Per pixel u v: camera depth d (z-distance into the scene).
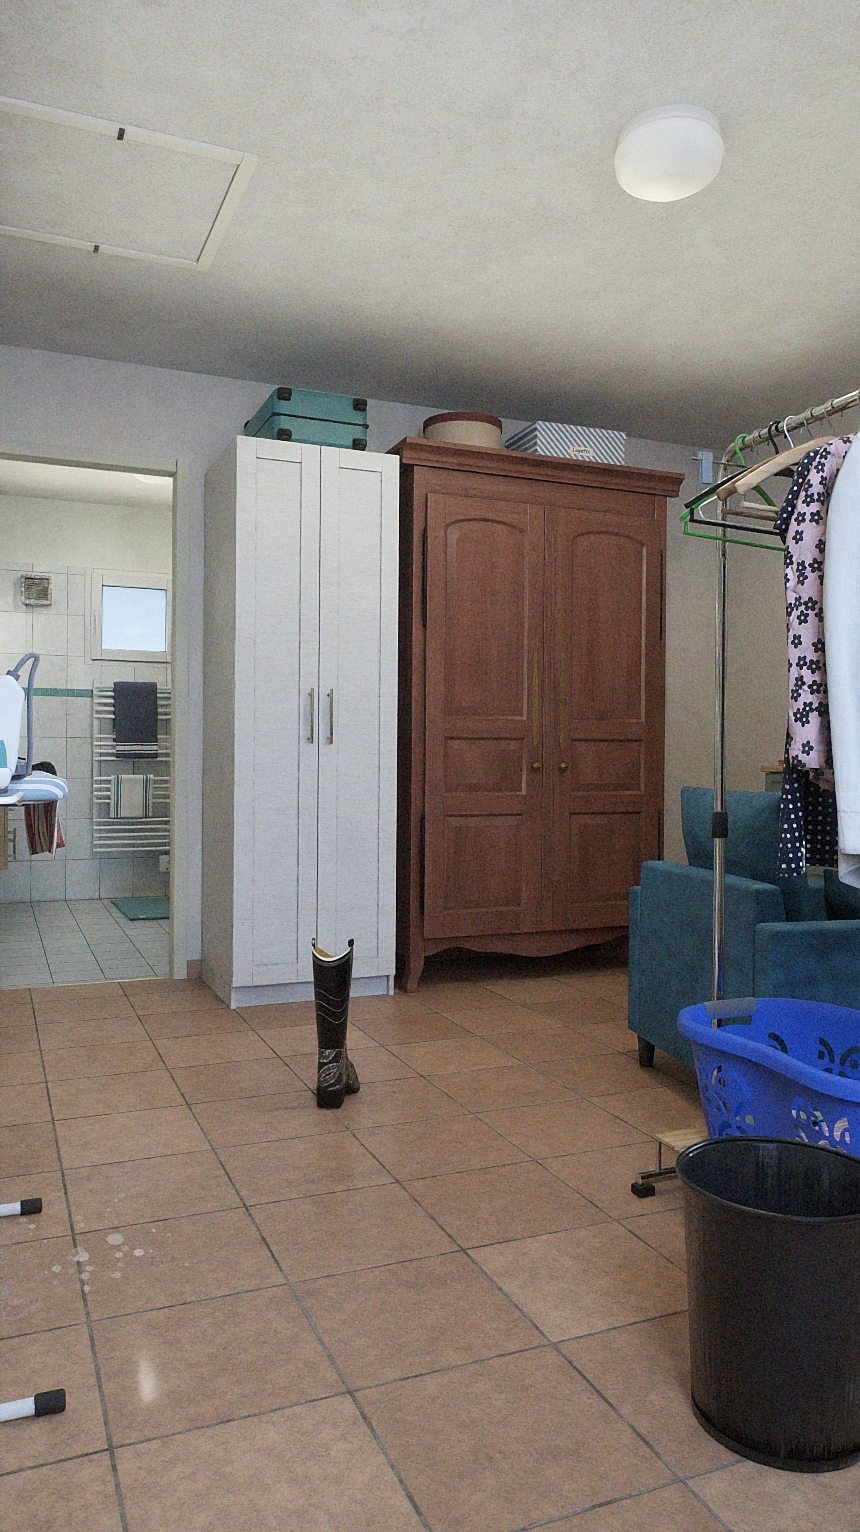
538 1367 1.564
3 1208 2.045
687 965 2.738
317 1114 2.652
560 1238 1.982
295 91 2.432
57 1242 1.950
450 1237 1.983
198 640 4.254
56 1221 2.037
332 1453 1.368
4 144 2.642
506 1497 1.289
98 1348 1.604
